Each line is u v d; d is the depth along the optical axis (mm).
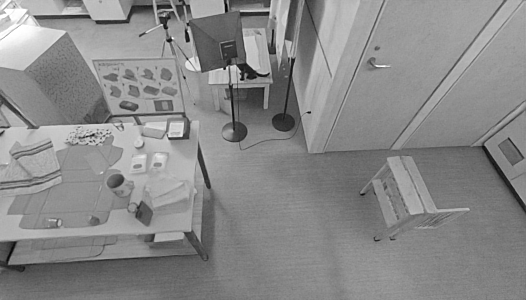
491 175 2313
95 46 3294
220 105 2747
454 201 2166
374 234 2001
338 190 2208
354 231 2012
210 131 2547
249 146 2453
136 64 1182
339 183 2246
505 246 1965
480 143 2458
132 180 1338
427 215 1541
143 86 1240
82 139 1474
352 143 2335
